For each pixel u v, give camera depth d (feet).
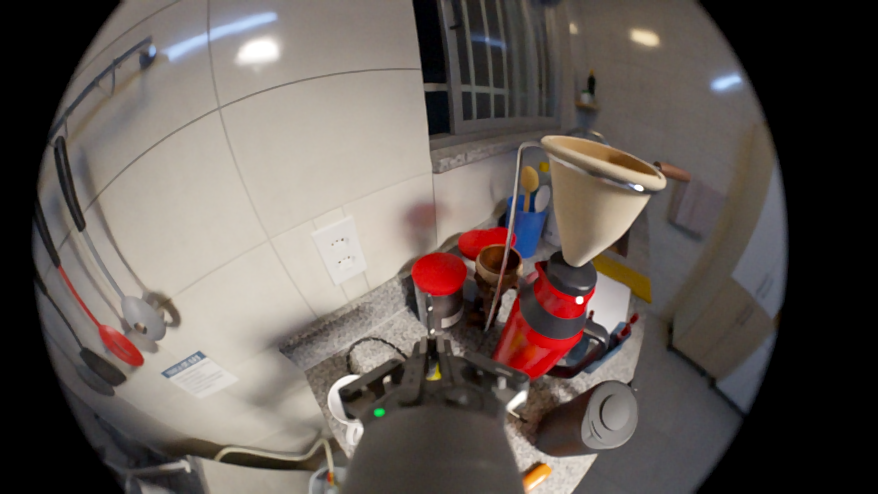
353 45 0.698
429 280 1.258
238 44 0.406
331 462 1.367
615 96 2.485
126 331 0.379
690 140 1.318
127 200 0.332
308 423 1.771
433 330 0.636
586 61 2.502
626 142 2.825
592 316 1.193
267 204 0.829
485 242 1.480
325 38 0.610
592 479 1.166
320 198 0.987
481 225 1.951
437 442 0.168
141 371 0.441
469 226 1.903
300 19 0.491
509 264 1.207
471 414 0.217
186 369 0.712
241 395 1.072
